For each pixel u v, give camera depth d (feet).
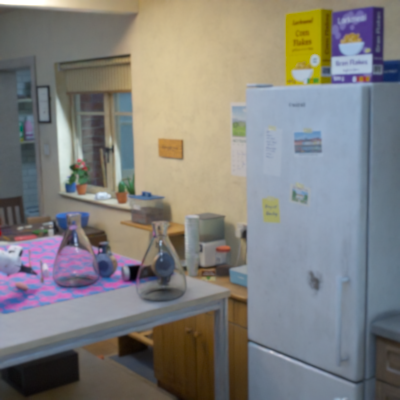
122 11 14.523
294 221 8.683
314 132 8.243
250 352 9.669
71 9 14.014
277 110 8.705
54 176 18.979
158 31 14.273
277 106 8.697
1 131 22.163
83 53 16.908
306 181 8.440
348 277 8.062
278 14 11.470
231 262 13.197
